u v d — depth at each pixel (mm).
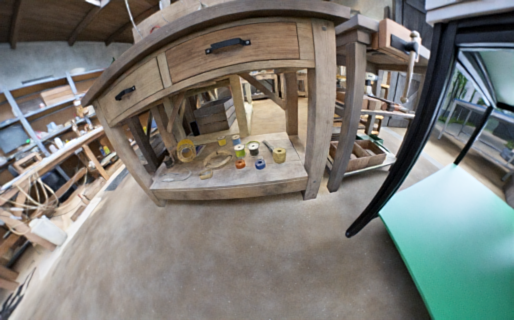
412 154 152
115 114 306
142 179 554
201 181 613
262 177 590
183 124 1391
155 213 660
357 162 564
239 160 682
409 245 161
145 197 793
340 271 321
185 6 351
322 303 237
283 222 583
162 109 768
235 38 222
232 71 305
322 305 231
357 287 241
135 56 185
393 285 177
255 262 429
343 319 163
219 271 395
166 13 347
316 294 273
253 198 737
